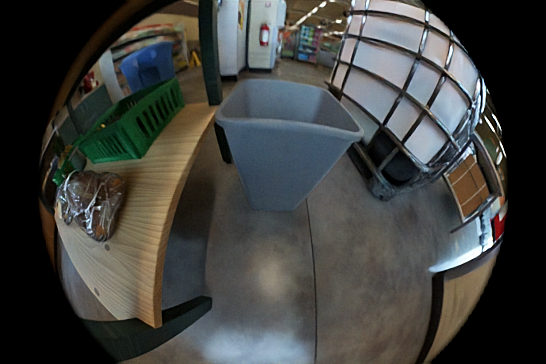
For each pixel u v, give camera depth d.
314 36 3.600
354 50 0.449
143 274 0.118
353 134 0.190
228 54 1.161
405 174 0.464
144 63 0.444
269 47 1.600
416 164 0.366
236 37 0.972
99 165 0.211
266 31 1.253
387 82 0.362
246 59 1.860
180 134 0.296
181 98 0.357
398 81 0.321
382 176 0.573
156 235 0.158
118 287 0.084
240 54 1.458
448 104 0.137
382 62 0.346
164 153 0.255
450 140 0.195
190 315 0.181
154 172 0.223
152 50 0.403
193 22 2.106
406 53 0.194
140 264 0.125
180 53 2.395
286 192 0.398
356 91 0.600
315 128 0.184
